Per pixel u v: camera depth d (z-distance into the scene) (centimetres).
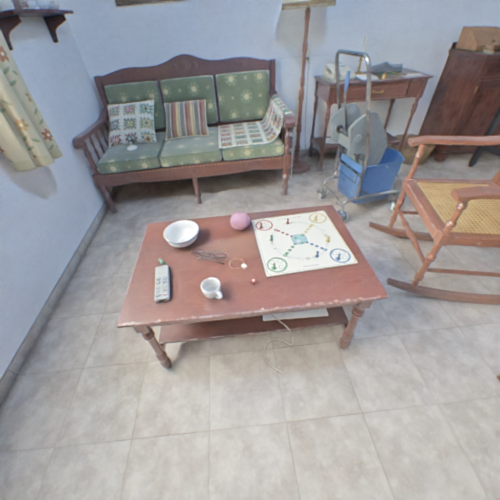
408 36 214.0
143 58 210.0
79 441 99.0
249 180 244.3
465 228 111.5
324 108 247.6
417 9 202.4
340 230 114.1
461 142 125.7
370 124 148.0
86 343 129.9
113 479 89.9
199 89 214.3
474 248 160.3
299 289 91.8
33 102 118.0
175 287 96.3
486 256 154.8
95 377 116.9
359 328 126.1
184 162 194.0
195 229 114.9
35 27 155.4
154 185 250.3
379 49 218.7
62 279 157.2
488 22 210.1
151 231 122.8
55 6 157.3
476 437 91.6
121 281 159.8
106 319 139.8
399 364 112.2
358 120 144.8
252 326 114.4
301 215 123.2
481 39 199.0
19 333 124.1
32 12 130.0
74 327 137.3
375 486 84.2
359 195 178.8
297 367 114.4
